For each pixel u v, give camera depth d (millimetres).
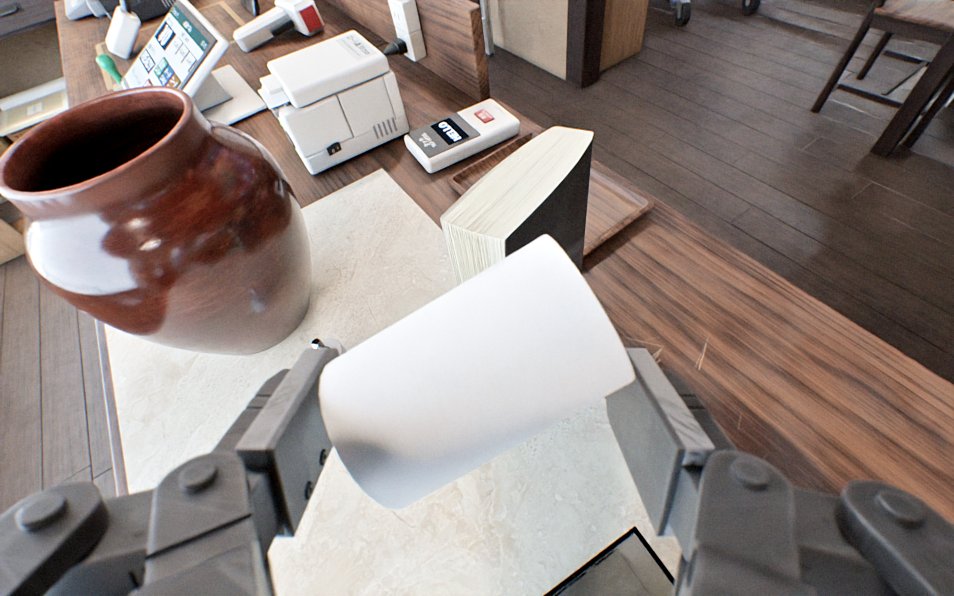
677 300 402
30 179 295
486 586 288
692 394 96
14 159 287
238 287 319
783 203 1625
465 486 327
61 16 1166
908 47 2130
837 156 1739
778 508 63
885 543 58
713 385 351
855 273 1409
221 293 312
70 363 1586
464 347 84
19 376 1578
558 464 328
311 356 102
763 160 1777
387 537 312
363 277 466
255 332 369
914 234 1471
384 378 86
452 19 588
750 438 323
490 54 2577
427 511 319
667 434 79
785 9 2505
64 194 250
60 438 1404
